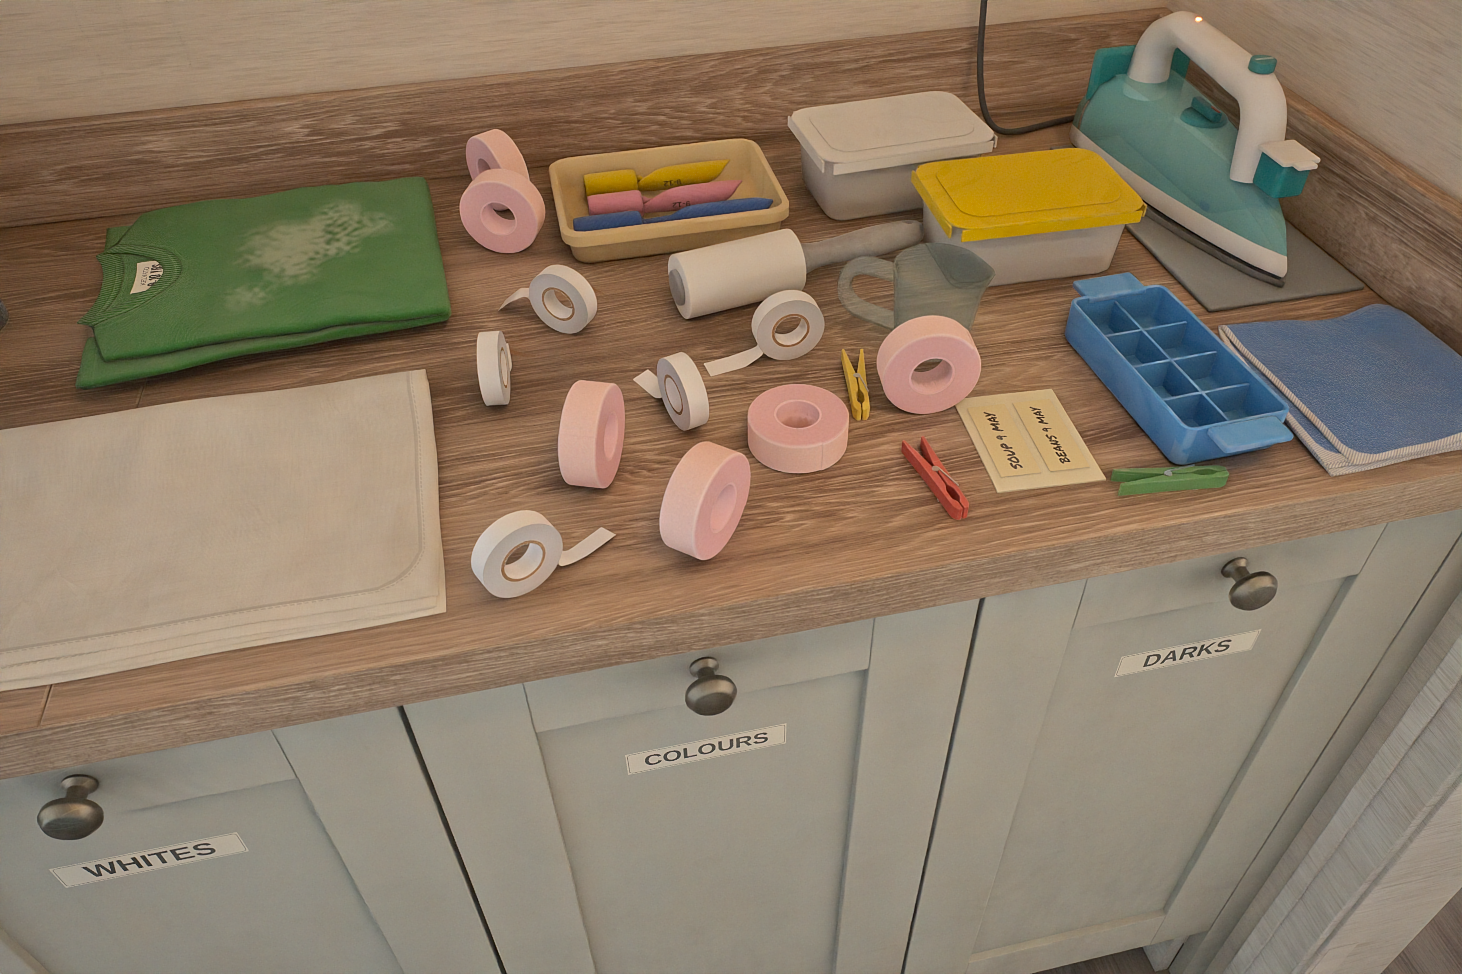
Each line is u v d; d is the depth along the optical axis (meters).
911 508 0.693
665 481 0.716
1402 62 0.829
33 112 0.942
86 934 0.769
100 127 0.946
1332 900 1.059
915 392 0.749
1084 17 1.088
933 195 0.865
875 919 1.026
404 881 0.799
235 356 0.803
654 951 0.987
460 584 0.651
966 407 0.767
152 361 0.797
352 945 0.861
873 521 0.685
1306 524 0.711
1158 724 0.908
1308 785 1.038
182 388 0.802
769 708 0.767
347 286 0.854
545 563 0.641
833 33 1.052
